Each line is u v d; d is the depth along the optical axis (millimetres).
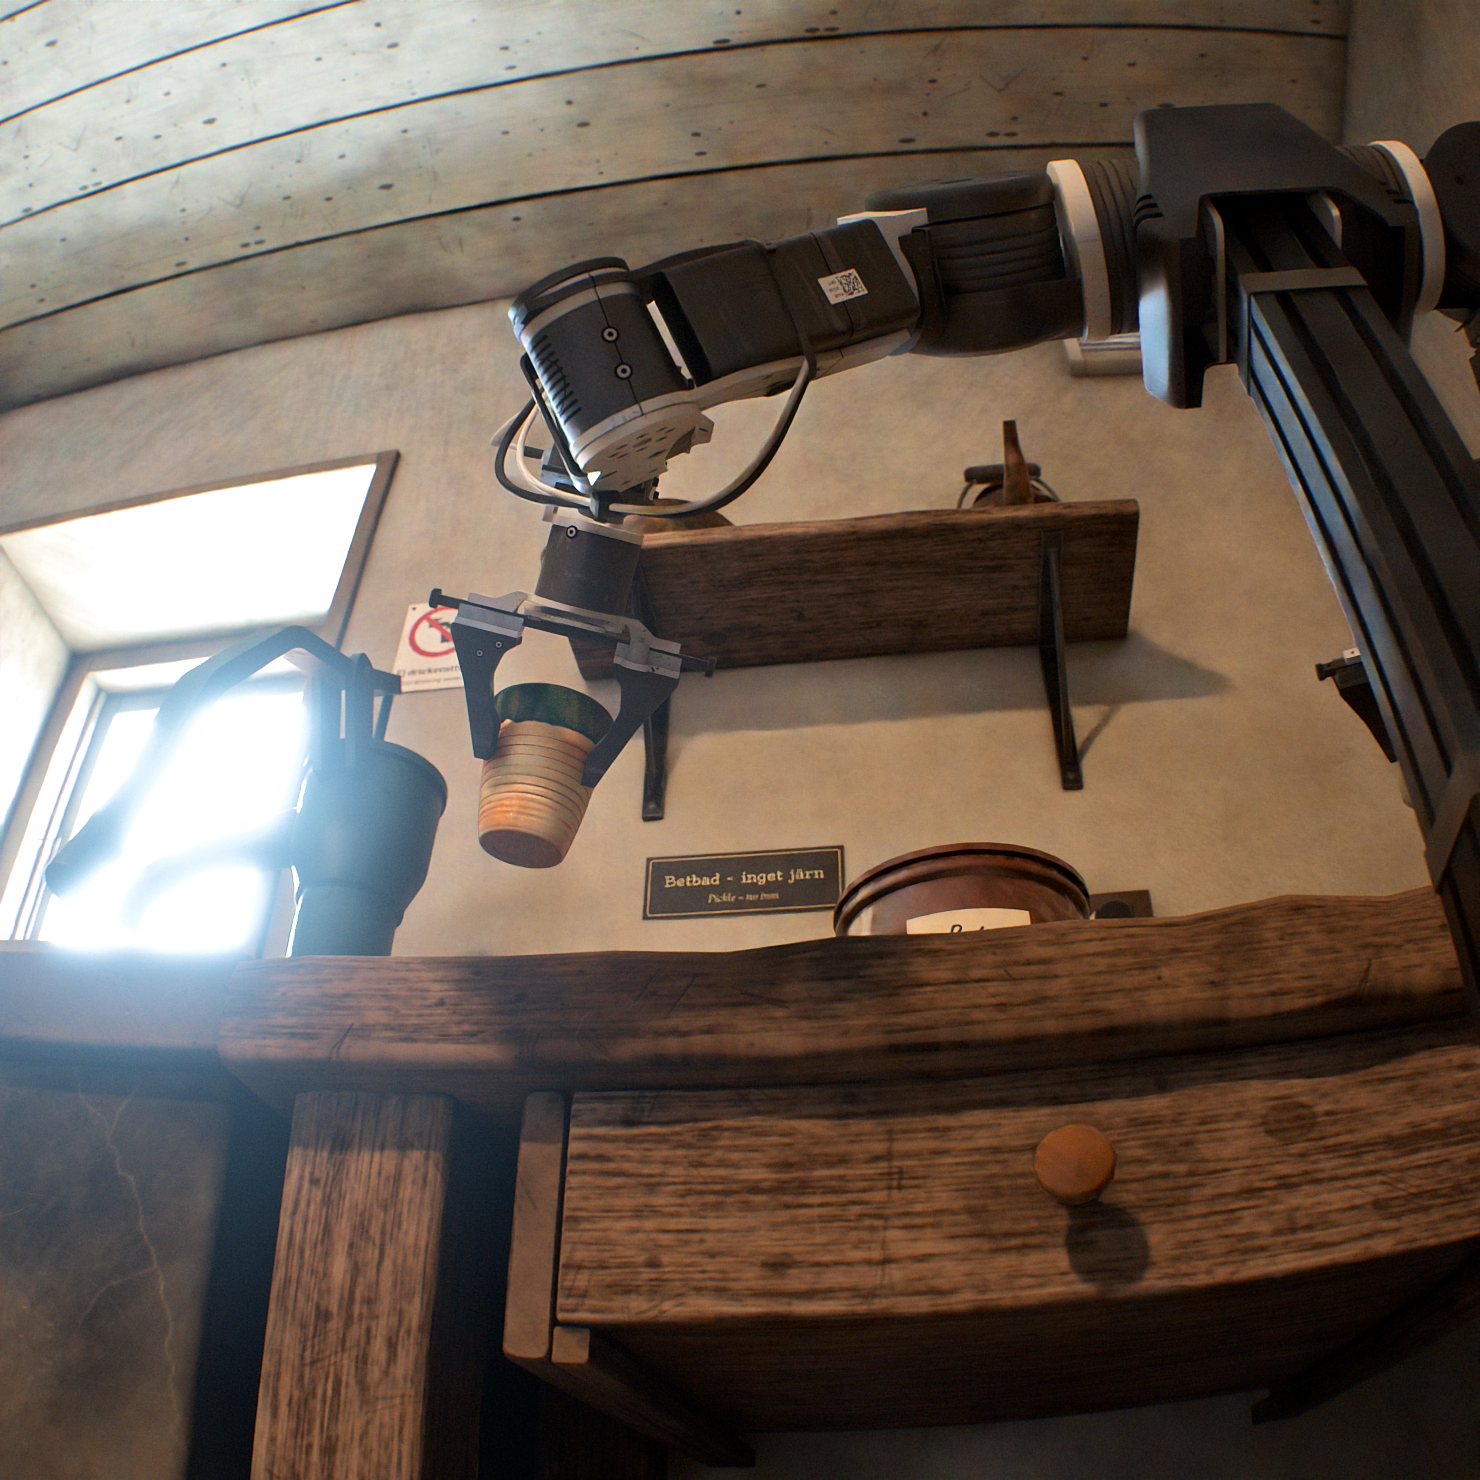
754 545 1303
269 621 2073
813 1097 530
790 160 1850
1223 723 1311
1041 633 1389
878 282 573
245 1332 543
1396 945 499
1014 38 1650
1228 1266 451
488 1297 567
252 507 1866
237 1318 539
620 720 777
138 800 718
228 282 2009
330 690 1071
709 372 568
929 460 1638
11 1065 605
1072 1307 460
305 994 568
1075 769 1297
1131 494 1548
